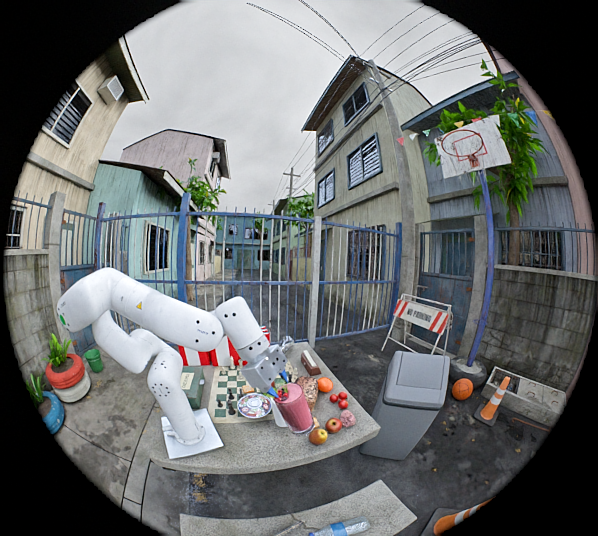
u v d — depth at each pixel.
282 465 0.308
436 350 2.020
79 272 0.962
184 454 0.241
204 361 0.781
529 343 0.601
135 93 1.184
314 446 0.378
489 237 1.086
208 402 0.525
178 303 0.242
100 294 0.167
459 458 0.332
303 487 0.468
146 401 0.853
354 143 3.938
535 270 0.645
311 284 2.345
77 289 0.124
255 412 0.468
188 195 1.679
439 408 0.501
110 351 0.215
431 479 0.293
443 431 0.663
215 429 0.389
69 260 1.216
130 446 0.341
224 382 0.681
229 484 0.418
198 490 0.295
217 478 0.438
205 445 0.307
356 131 3.755
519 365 0.648
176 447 0.254
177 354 0.407
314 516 0.166
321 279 6.069
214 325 0.261
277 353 0.370
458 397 0.904
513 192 0.943
